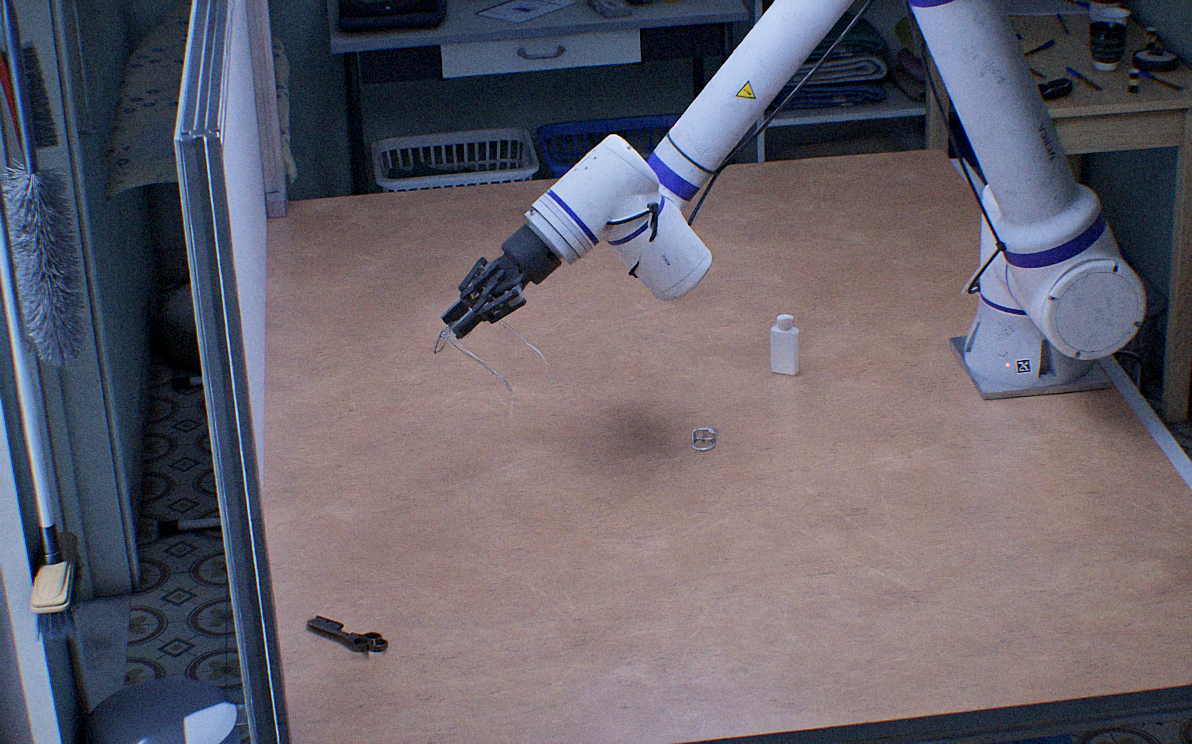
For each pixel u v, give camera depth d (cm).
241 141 369.2
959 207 430.4
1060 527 322.9
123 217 550.9
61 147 443.9
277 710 271.9
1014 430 349.7
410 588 315.6
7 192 320.4
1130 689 285.9
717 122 332.9
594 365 376.0
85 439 470.5
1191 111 503.9
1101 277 333.0
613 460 346.5
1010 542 319.9
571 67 626.1
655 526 328.2
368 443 354.6
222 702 380.7
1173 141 508.1
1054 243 330.3
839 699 287.3
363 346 386.1
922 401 359.7
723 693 289.7
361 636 302.5
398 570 320.1
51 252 320.9
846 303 393.7
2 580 345.2
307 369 379.0
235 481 258.8
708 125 333.2
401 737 283.7
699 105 334.2
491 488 340.2
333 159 628.4
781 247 416.5
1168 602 303.8
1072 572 311.9
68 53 461.2
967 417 354.2
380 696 292.1
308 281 411.5
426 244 424.5
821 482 337.7
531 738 282.5
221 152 245.0
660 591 312.4
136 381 546.3
